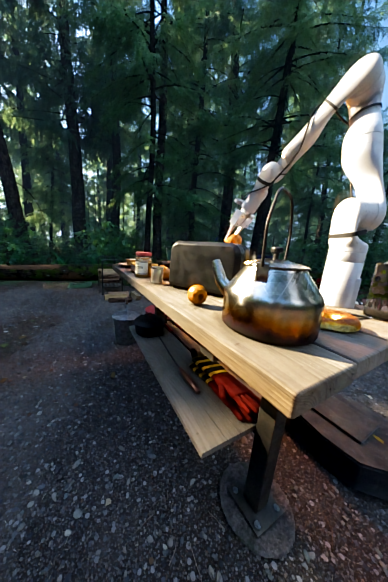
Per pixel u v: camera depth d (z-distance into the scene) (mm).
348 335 378
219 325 387
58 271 4192
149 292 654
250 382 266
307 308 297
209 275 620
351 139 569
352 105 616
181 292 656
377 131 536
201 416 650
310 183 8192
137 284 792
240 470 773
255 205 854
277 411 555
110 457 800
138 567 530
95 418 972
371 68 533
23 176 13809
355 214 534
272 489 718
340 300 587
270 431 578
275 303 301
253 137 8248
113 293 3237
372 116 558
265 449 597
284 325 302
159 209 8788
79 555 543
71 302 2799
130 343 1714
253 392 778
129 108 6795
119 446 844
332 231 605
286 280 312
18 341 1649
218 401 720
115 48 6846
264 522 624
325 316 425
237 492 693
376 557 576
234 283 369
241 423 634
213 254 605
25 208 14269
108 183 16201
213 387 769
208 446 553
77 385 1189
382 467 703
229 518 632
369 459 729
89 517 621
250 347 305
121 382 1241
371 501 707
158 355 1000
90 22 6018
